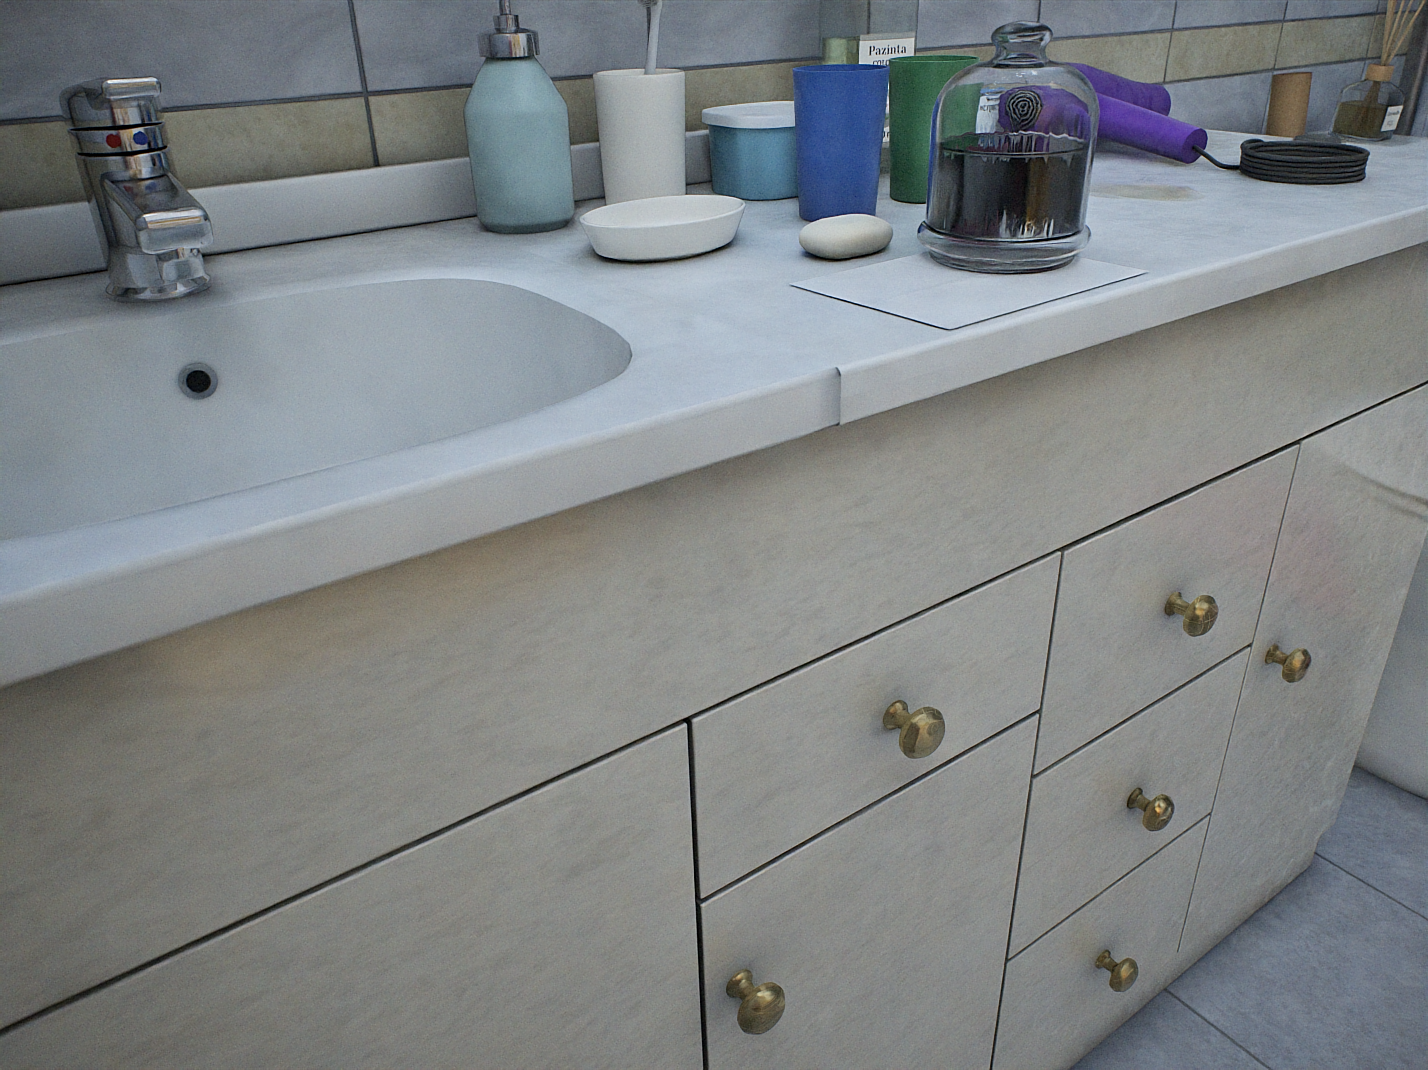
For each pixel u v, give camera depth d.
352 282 0.683
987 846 0.803
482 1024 0.551
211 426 0.661
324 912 0.467
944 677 0.687
